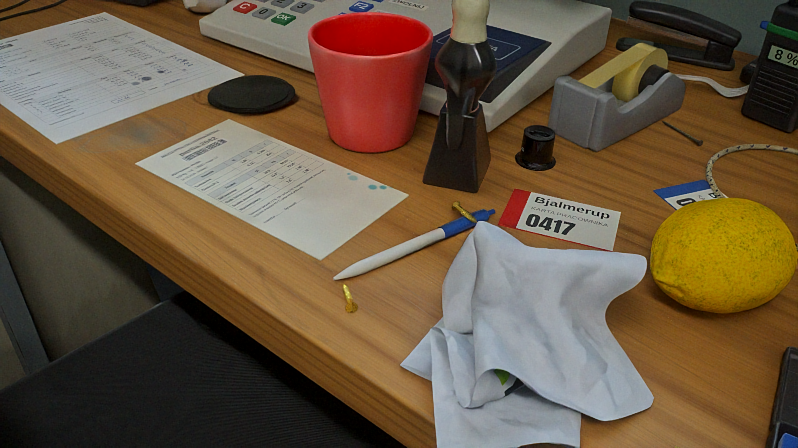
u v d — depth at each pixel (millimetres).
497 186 554
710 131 647
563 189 553
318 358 411
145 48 774
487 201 535
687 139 632
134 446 664
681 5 867
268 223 501
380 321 422
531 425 341
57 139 595
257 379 740
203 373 745
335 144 603
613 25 888
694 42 777
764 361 402
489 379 349
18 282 1205
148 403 708
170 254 485
